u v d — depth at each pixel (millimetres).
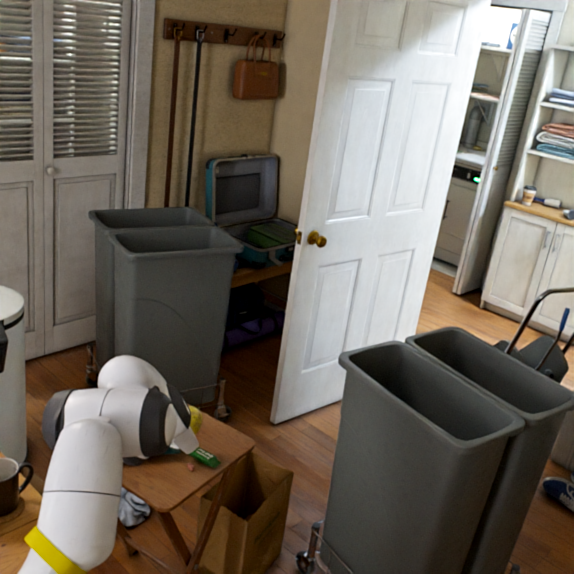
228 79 3618
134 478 1678
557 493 2861
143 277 2569
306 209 2717
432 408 2035
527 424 1800
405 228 3203
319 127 2595
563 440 3100
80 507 922
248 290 3950
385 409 1847
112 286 2836
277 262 3540
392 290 3327
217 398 3263
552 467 3111
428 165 3147
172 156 3456
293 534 2488
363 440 1946
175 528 1763
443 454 1699
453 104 3090
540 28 4398
